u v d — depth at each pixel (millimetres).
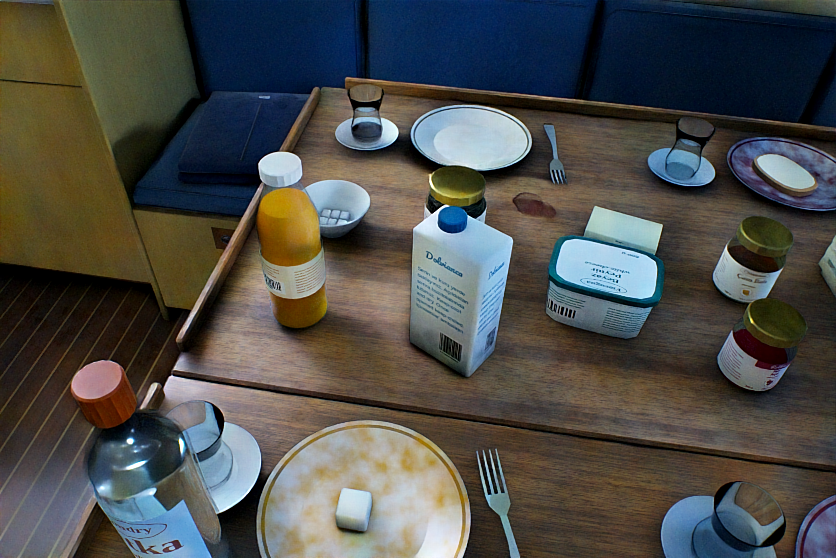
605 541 641
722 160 1127
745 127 1190
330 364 793
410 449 696
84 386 400
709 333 839
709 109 1590
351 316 850
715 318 858
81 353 1734
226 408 745
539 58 1575
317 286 785
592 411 750
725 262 856
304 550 624
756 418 746
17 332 1782
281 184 681
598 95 1616
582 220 1000
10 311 1838
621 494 677
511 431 730
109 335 1781
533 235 973
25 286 1910
